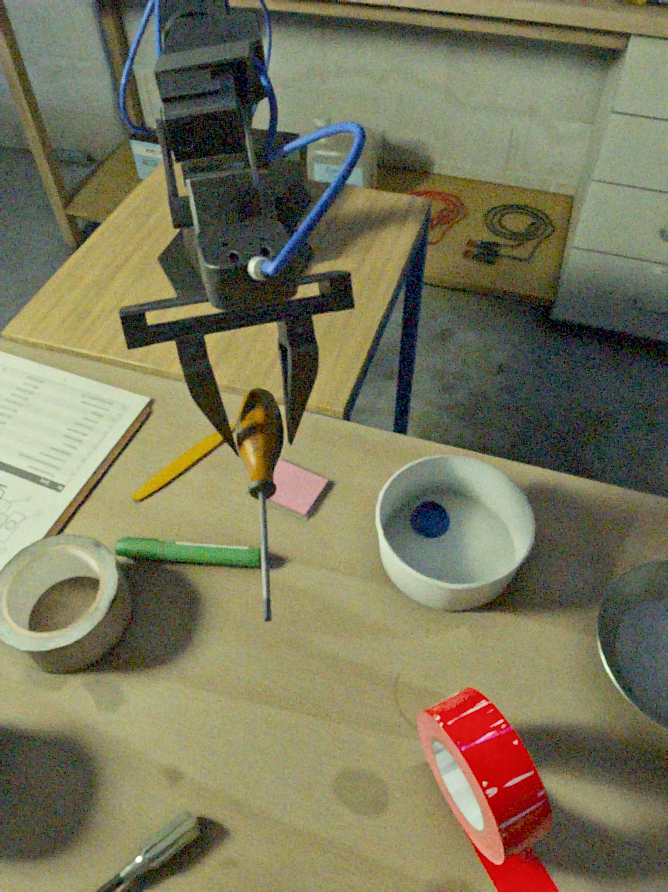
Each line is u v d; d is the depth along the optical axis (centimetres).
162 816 47.4
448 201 219.4
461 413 183.3
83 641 51.5
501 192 223.9
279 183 98.3
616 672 51.1
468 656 54.6
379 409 184.6
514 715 51.5
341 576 59.3
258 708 52.2
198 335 42.8
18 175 267.5
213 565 60.2
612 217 164.9
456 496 64.0
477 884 44.5
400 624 56.4
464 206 217.5
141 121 250.8
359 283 91.8
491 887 44.3
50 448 68.4
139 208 104.6
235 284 33.7
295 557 60.6
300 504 63.4
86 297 90.9
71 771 49.3
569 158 214.3
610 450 174.5
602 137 153.4
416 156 230.5
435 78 209.0
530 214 214.3
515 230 209.8
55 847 46.1
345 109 225.8
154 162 225.2
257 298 34.5
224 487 65.5
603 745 50.0
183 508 64.1
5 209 251.7
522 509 58.3
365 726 51.2
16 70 187.0
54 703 52.5
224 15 46.1
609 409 183.5
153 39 227.8
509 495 59.8
